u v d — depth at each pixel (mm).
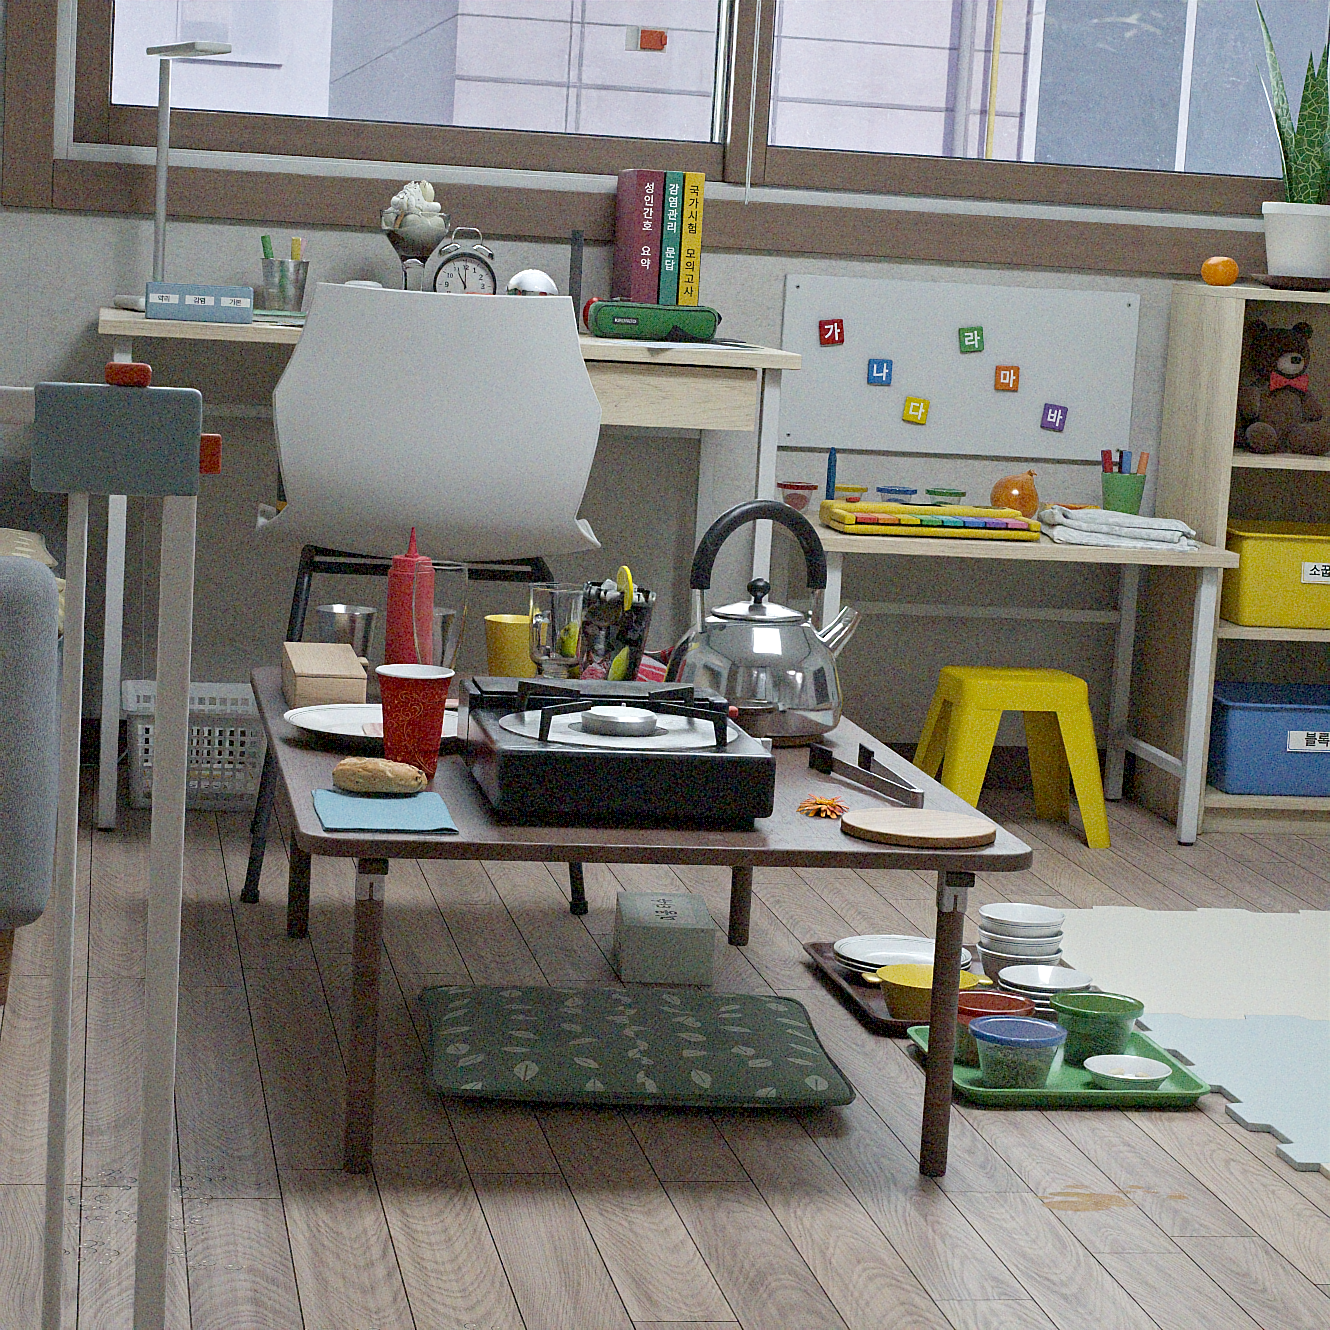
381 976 3755
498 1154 3063
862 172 5149
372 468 4086
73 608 1934
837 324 5139
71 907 1961
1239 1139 3269
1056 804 5063
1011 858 2991
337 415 4069
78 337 4955
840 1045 3557
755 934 4101
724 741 3042
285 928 3977
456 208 5009
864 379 5168
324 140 5031
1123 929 4217
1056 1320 2678
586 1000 3499
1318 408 5089
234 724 4703
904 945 3955
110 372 1915
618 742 3032
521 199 5025
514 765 2976
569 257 5069
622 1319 2618
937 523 4778
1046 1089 3336
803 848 2957
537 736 3035
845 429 5174
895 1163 3111
